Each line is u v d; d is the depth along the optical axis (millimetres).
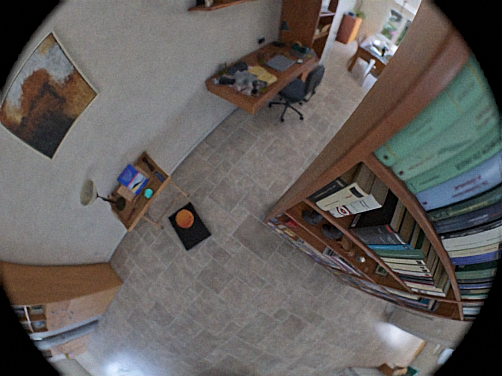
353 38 3118
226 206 1875
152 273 1648
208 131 2087
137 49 644
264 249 1746
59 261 786
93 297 999
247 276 1665
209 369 1251
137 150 1285
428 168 133
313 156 2040
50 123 391
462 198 86
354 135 247
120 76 695
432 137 101
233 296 1600
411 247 266
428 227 173
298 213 827
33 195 422
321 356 1283
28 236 377
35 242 461
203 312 1535
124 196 1157
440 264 235
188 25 768
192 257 1719
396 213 300
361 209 350
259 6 983
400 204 305
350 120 408
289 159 2026
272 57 1528
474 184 55
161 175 1321
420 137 116
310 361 1269
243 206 1874
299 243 1399
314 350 1332
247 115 2210
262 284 1639
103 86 634
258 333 1457
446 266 148
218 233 1794
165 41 757
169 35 737
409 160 156
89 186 887
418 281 312
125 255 1692
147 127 1225
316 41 1840
